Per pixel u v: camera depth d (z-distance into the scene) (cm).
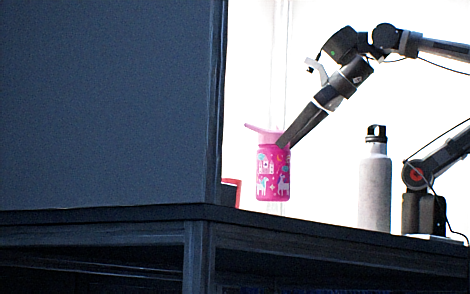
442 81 348.5
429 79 351.1
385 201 274.2
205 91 196.0
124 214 203.9
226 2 200.8
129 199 202.8
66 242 212.5
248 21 372.8
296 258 280.4
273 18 382.4
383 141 277.0
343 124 366.7
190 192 195.2
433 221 252.6
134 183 202.6
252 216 203.1
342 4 372.5
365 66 261.8
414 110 352.7
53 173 214.3
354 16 369.3
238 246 201.5
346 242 225.0
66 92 214.9
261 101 375.7
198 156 195.1
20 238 219.6
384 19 362.8
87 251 286.4
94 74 211.4
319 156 370.3
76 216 210.5
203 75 196.7
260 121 374.8
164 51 202.4
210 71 196.9
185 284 195.5
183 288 195.6
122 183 204.2
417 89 353.0
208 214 194.7
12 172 220.6
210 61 197.1
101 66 210.6
